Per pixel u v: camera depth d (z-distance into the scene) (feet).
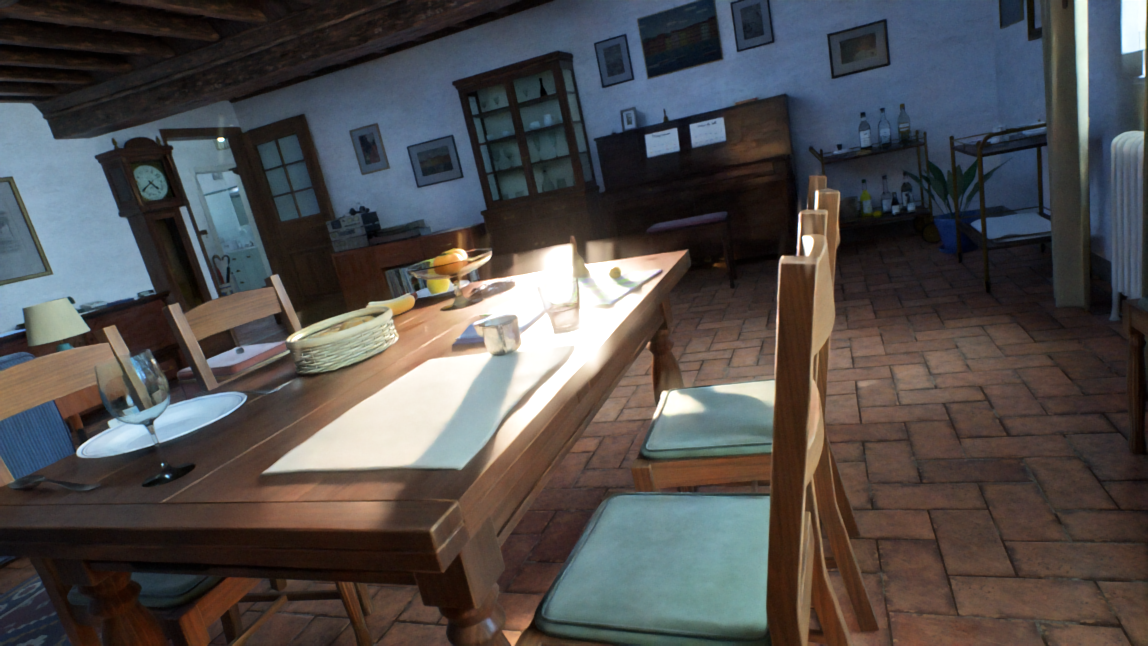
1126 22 8.085
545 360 3.557
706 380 9.829
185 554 2.514
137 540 2.591
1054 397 7.134
